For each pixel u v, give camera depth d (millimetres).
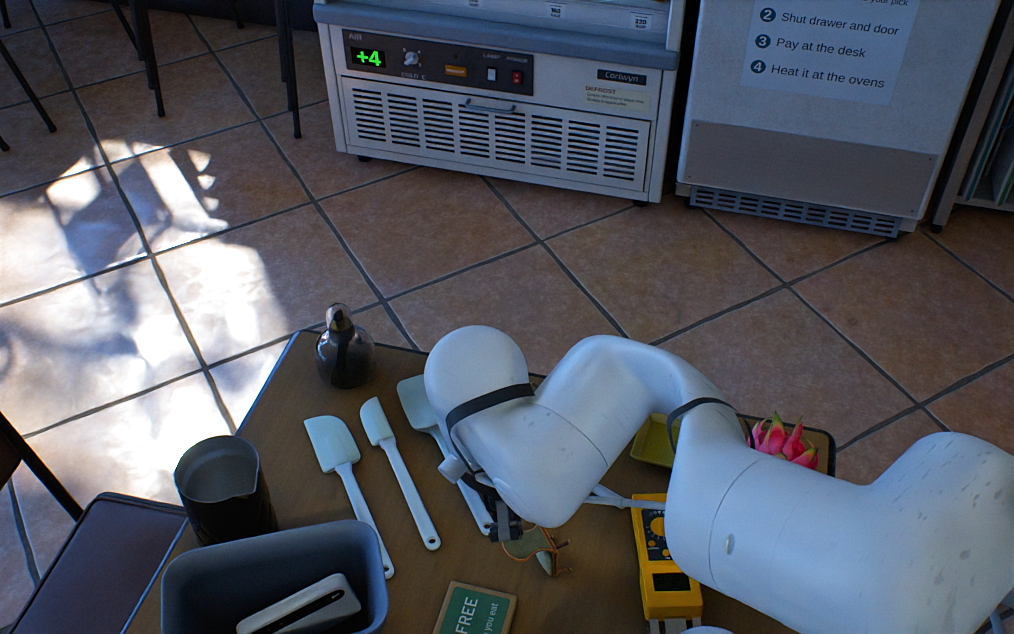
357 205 2773
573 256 2624
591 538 1186
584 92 2517
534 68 2507
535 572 1155
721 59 2356
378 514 1210
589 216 2739
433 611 1120
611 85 2484
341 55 2629
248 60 3306
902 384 2312
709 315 2471
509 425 695
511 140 2675
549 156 2679
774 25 2266
